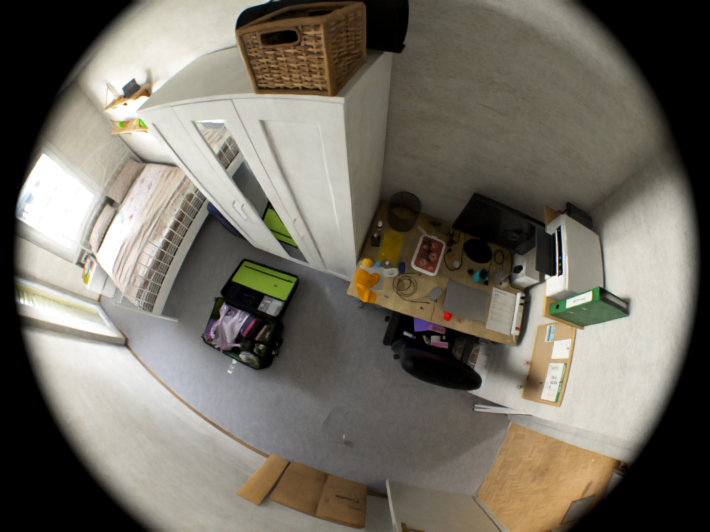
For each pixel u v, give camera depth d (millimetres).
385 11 403
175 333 2103
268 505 957
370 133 839
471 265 1538
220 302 2036
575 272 733
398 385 1936
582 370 681
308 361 2031
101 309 2130
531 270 1317
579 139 621
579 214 842
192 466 972
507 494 1330
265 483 1194
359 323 2146
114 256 1803
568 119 582
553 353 951
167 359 1992
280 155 795
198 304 2224
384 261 1555
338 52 402
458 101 807
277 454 1688
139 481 498
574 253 763
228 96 542
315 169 816
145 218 1938
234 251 2429
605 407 432
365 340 2090
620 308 532
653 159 366
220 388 1916
